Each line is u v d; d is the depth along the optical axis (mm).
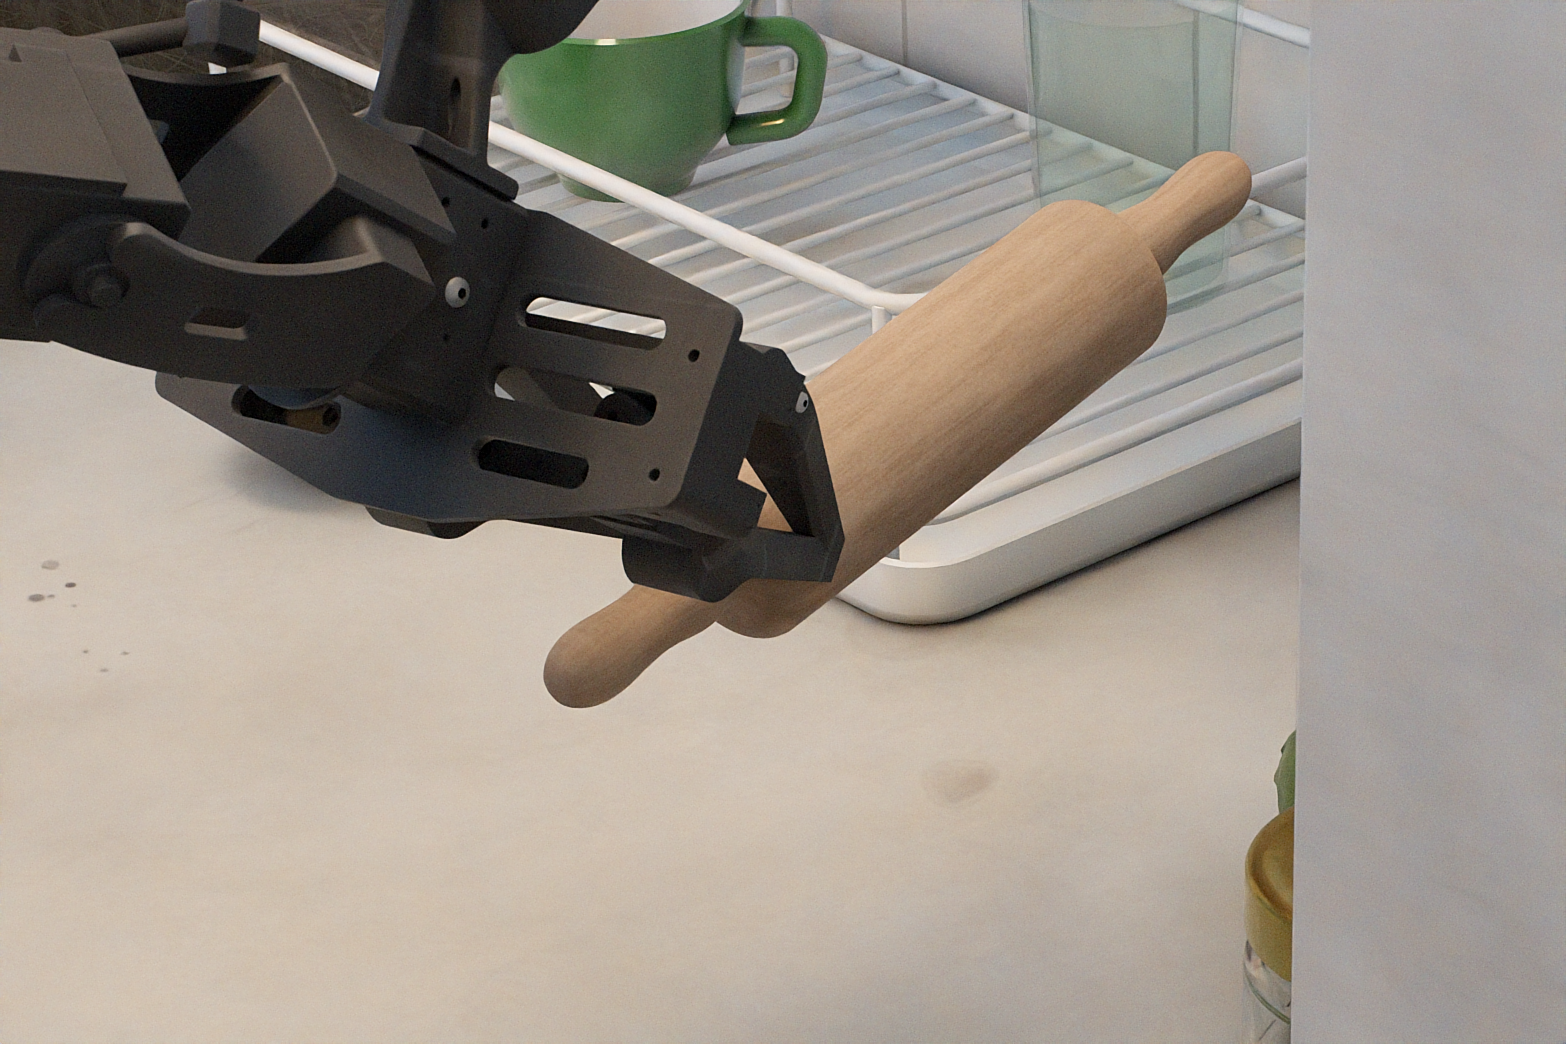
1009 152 1560
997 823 1167
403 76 876
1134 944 1113
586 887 1139
